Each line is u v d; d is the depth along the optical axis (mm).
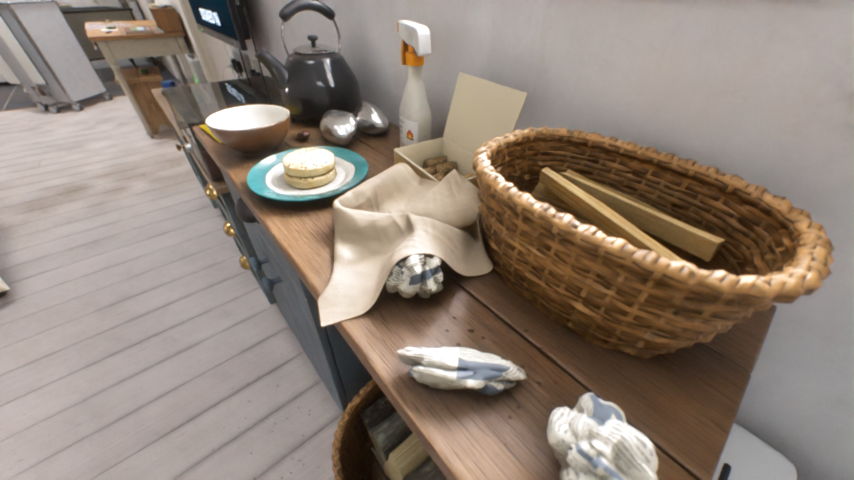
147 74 2564
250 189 530
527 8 456
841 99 282
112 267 1489
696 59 343
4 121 2906
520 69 500
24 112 3104
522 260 322
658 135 396
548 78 472
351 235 405
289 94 723
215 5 1225
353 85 759
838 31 269
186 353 1158
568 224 249
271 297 1207
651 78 379
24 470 875
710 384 285
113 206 1881
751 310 225
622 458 192
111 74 4361
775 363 397
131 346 1175
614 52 397
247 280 1444
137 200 1937
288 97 729
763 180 340
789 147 317
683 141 379
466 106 525
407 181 481
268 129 576
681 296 229
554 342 315
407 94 584
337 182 540
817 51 281
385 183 460
